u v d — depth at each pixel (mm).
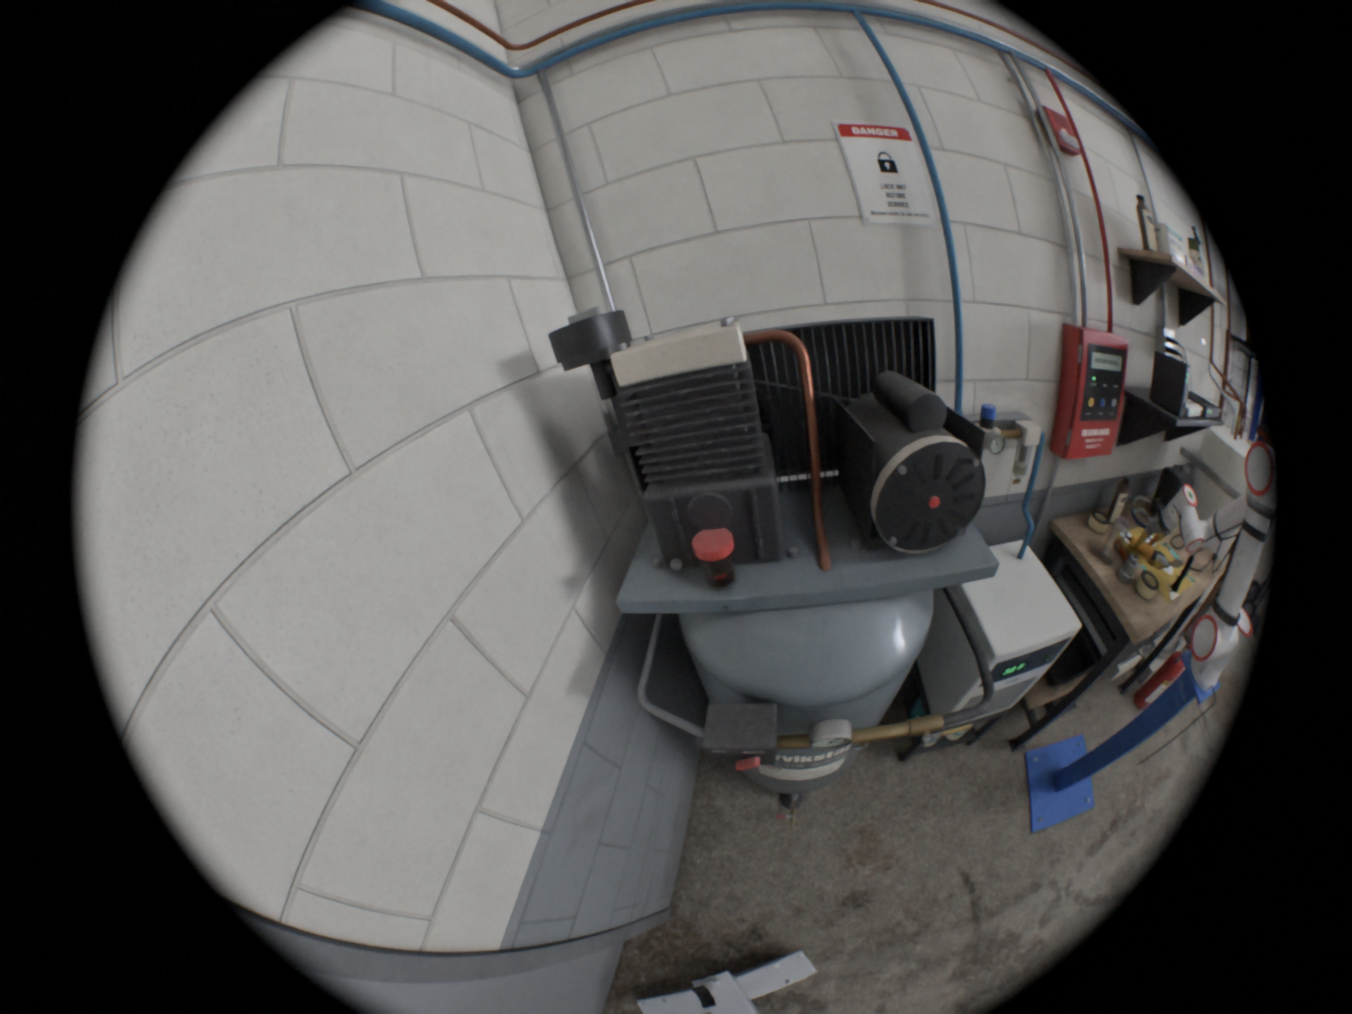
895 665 393
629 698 761
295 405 173
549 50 258
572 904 327
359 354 239
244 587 116
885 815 781
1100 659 391
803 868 709
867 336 507
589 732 572
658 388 403
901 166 368
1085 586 532
